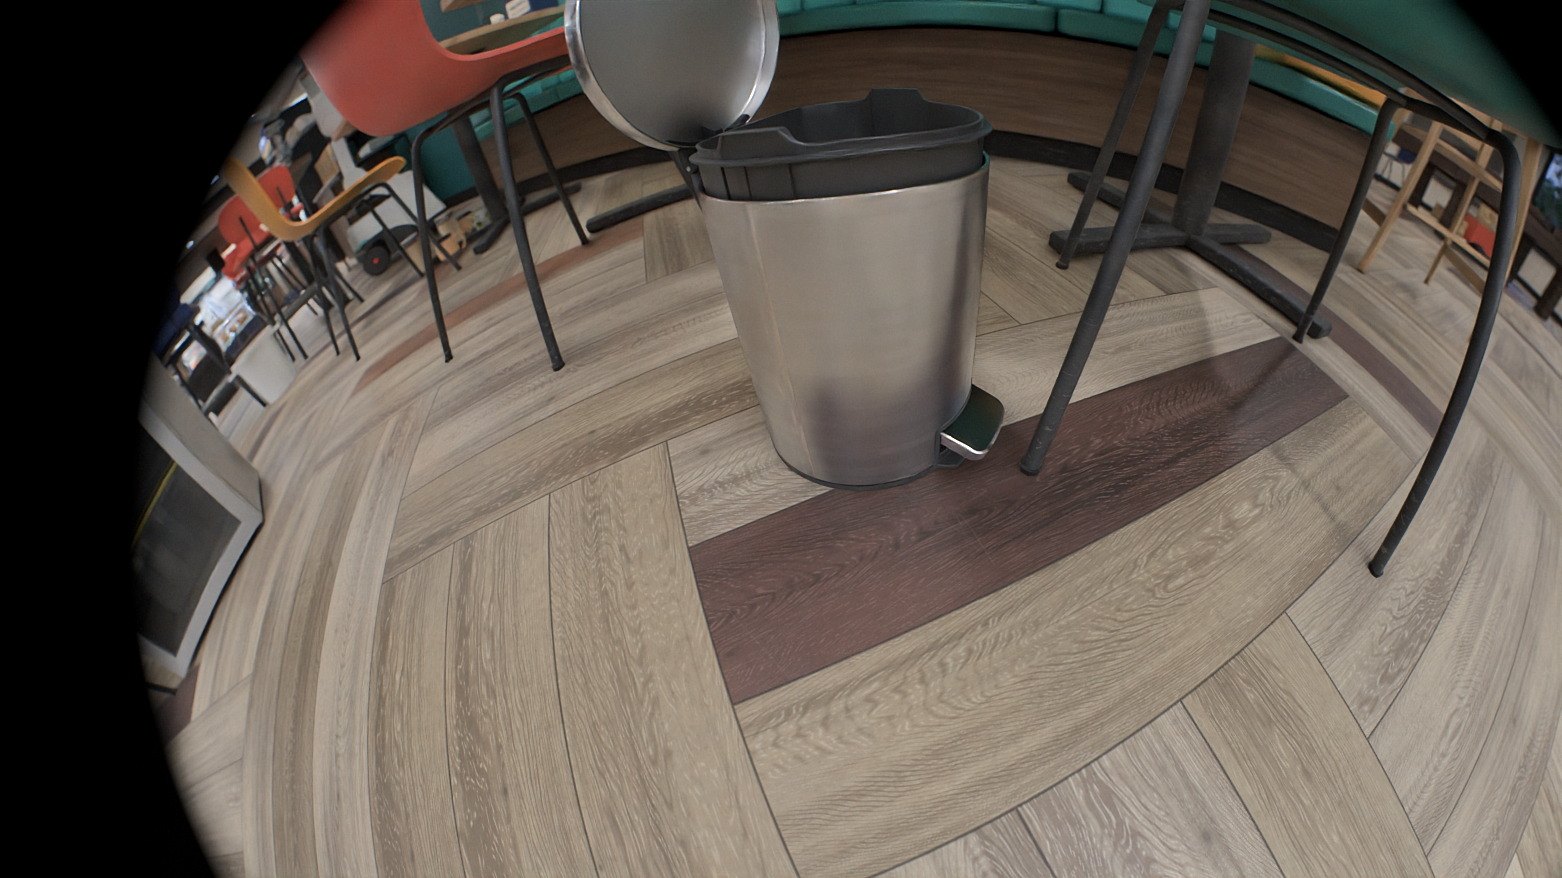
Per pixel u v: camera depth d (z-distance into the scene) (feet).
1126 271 2.234
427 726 0.976
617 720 1.043
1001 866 0.859
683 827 0.906
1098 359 1.766
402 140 5.424
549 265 2.795
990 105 3.097
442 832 0.804
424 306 2.948
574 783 0.942
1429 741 0.837
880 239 0.785
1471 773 0.730
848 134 1.051
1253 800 0.870
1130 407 1.609
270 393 2.685
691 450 1.543
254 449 2.200
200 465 0.892
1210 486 1.403
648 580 1.269
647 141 0.763
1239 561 1.244
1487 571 1.126
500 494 1.483
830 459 1.313
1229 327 1.964
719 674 1.119
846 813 0.937
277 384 2.745
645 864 0.848
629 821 0.903
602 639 1.167
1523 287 7.547
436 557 1.328
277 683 0.945
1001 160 3.524
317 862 0.599
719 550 1.320
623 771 0.971
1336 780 0.852
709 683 1.106
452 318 2.578
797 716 1.062
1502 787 0.653
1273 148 2.395
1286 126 2.184
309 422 2.159
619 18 0.526
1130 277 2.195
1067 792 0.941
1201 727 0.993
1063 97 2.830
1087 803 0.923
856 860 0.877
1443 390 1.845
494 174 4.670
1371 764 0.851
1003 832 0.902
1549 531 1.196
